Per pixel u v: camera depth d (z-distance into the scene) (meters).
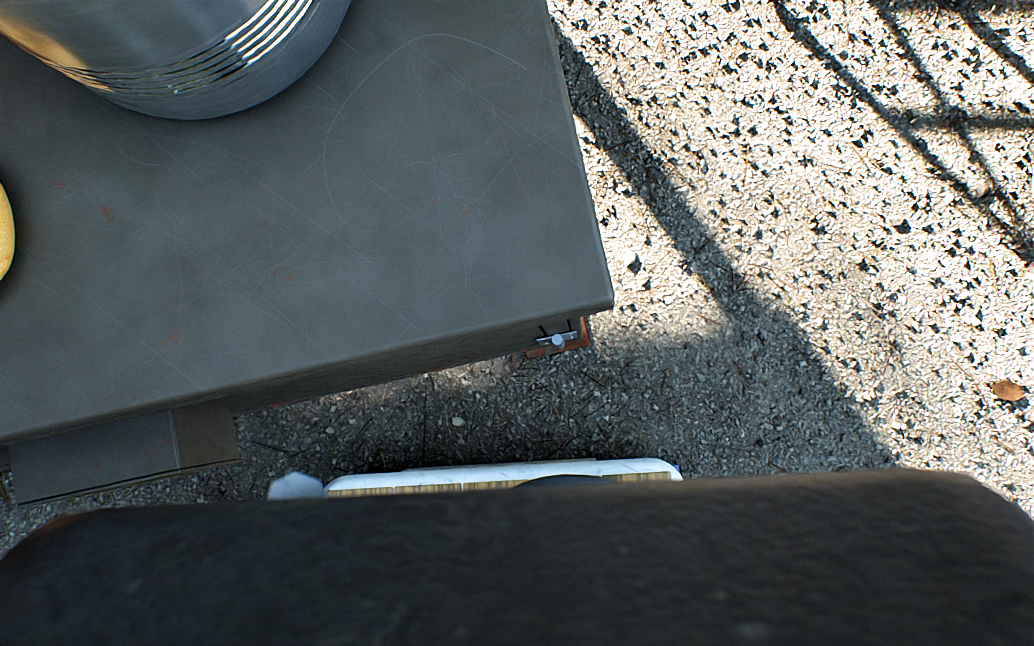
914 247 1.328
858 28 1.362
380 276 0.421
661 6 1.391
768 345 1.334
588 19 1.399
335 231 0.424
